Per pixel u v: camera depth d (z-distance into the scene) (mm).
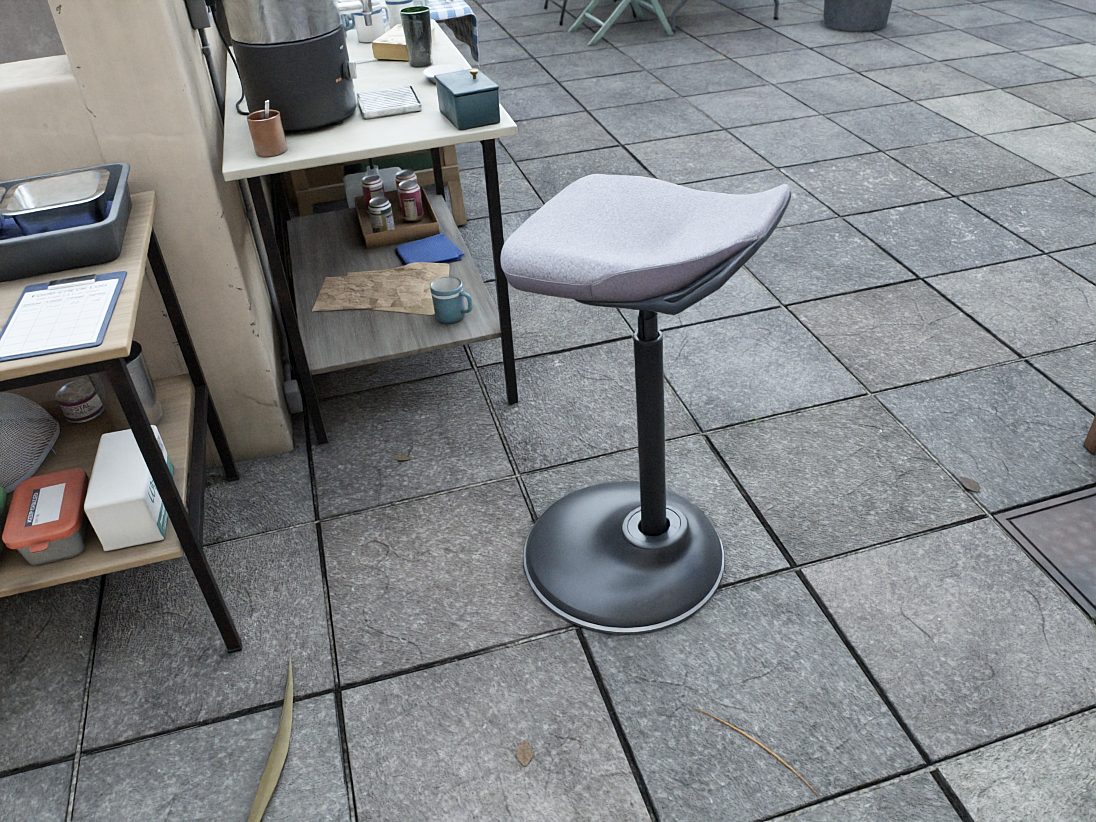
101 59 1583
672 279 1268
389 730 1561
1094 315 2494
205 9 1888
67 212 1474
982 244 2860
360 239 2633
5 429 1671
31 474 1697
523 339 2548
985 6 5240
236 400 2075
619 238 1365
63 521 1488
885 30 4899
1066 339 2406
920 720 1516
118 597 1843
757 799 1422
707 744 1506
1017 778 1420
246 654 1709
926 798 1407
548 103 4174
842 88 4141
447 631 1730
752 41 4835
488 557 1880
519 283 1346
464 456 2148
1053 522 1869
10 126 1607
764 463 2070
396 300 2323
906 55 4512
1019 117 3750
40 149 1645
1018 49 4523
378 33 2411
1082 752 1447
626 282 1279
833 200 3174
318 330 2233
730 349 2452
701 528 1830
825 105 3966
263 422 2130
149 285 1858
